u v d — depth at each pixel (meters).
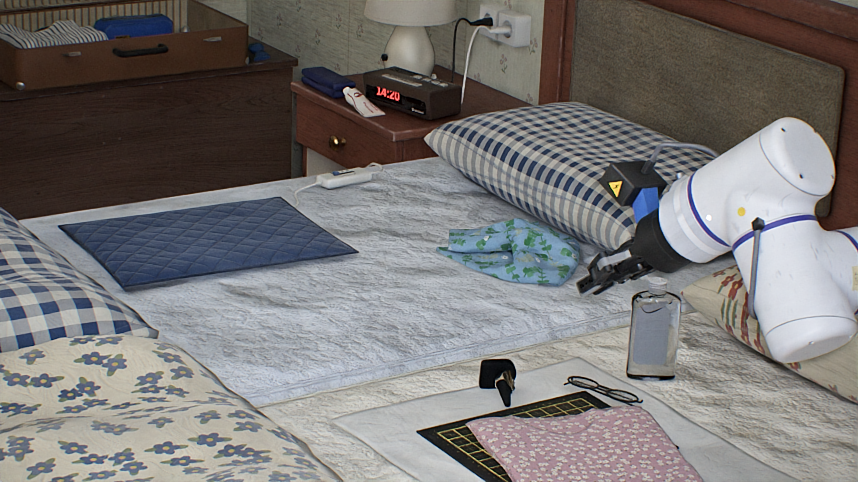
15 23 4.922
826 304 2.101
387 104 4.229
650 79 3.871
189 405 2.419
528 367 3.003
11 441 2.258
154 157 4.889
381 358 3.034
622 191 2.295
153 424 2.330
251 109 5.001
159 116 4.862
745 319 2.995
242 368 2.957
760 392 2.948
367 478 2.621
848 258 2.139
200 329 3.101
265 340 3.064
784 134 2.128
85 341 2.527
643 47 3.871
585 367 2.996
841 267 2.131
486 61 4.451
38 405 2.402
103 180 4.831
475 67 4.493
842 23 3.394
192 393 2.496
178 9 5.160
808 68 3.484
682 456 2.658
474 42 4.481
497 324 3.169
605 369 3.007
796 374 3.016
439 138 3.838
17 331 2.683
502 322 3.178
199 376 2.544
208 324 3.121
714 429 2.812
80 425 2.311
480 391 2.894
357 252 3.421
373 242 3.518
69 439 2.274
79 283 2.811
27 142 4.688
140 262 3.296
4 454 2.230
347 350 3.041
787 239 2.123
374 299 3.251
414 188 3.822
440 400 2.858
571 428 2.751
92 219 3.573
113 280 3.286
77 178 4.790
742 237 2.149
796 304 2.102
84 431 2.297
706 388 2.954
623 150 3.612
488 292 3.301
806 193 2.121
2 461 2.216
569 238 3.537
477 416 2.805
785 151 2.116
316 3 5.081
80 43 4.651
